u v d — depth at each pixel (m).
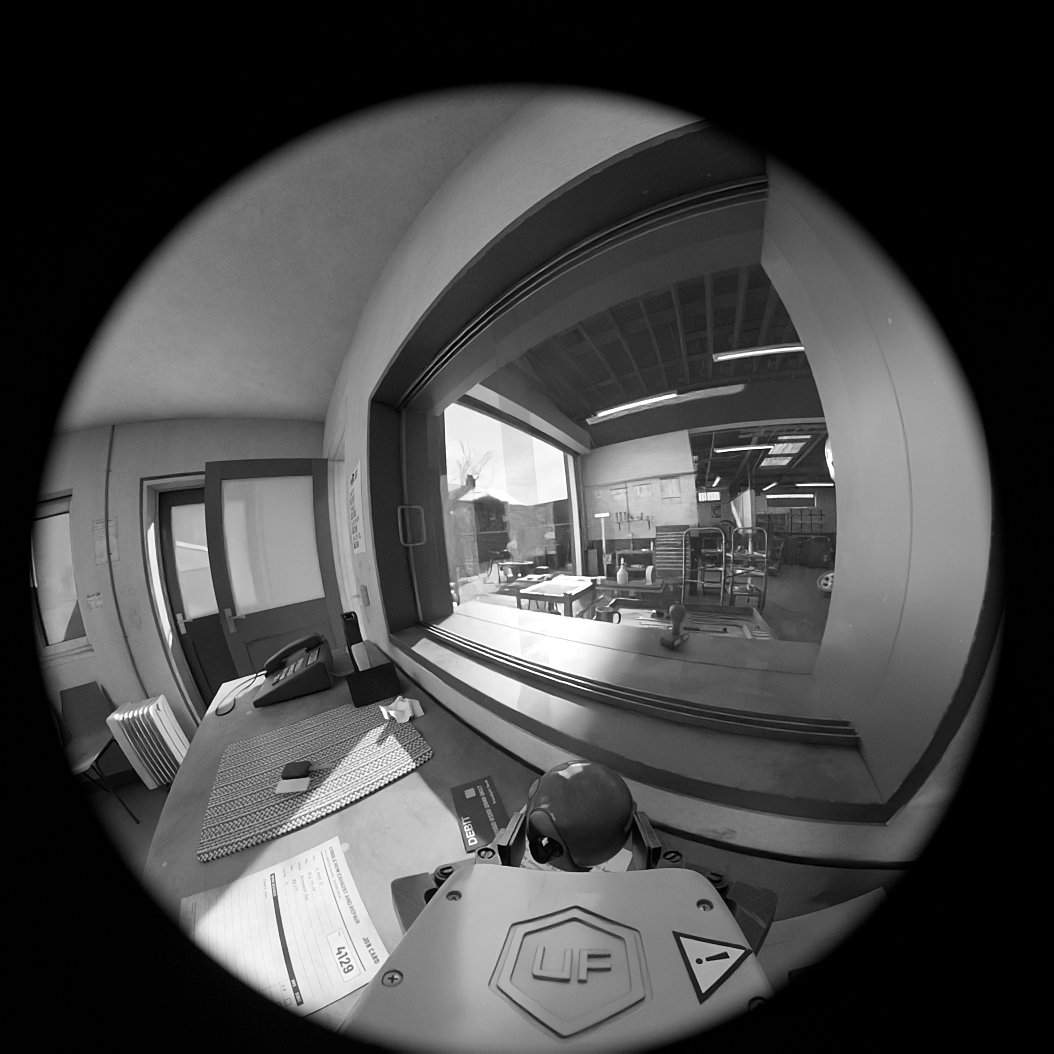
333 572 1.301
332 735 0.276
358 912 0.061
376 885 0.090
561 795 0.106
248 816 0.098
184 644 0.687
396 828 0.155
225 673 0.922
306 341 0.600
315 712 0.328
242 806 0.105
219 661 0.897
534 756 0.257
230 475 0.736
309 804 0.150
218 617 0.919
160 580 0.549
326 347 0.695
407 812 0.177
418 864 0.120
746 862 0.069
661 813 0.148
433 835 0.154
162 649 0.502
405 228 0.276
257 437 0.962
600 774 0.116
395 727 0.317
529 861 0.130
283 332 0.483
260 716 0.275
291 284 0.298
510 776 0.236
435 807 0.189
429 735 0.310
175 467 0.532
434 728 0.326
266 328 0.411
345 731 0.291
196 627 0.776
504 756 0.270
